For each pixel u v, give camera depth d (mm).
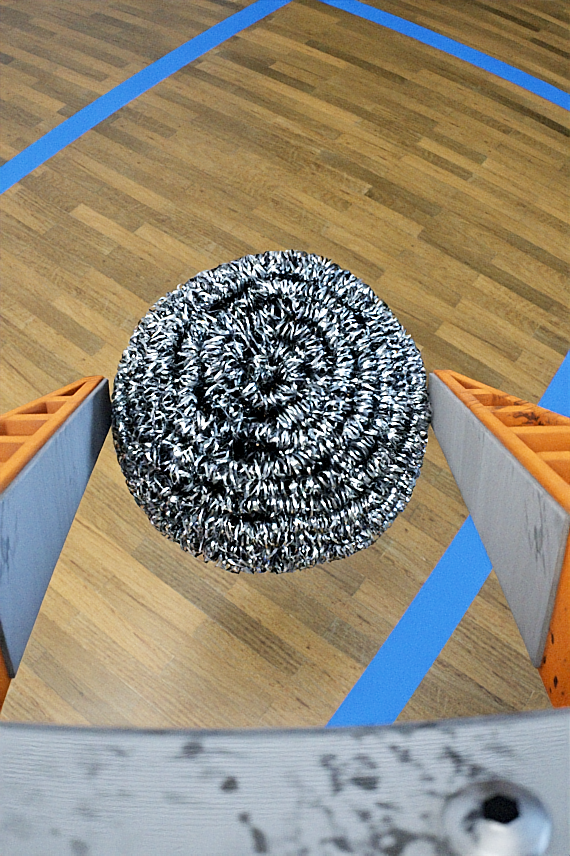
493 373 440
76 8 660
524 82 608
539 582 92
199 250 484
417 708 337
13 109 567
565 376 440
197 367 140
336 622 359
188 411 138
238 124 556
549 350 450
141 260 478
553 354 449
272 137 548
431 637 356
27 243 485
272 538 139
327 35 633
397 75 601
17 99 575
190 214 501
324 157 537
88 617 356
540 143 561
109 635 352
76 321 451
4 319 451
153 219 498
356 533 147
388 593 368
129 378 151
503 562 107
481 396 139
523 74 615
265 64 603
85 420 136
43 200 507
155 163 529
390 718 335
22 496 99
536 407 127
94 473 397
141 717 331
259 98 575
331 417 139
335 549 148
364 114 568
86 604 359
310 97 578
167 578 368
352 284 151
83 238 488
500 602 366
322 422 135
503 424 117
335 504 137
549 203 522
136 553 375
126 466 151
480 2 688
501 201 520
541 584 91
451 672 347
